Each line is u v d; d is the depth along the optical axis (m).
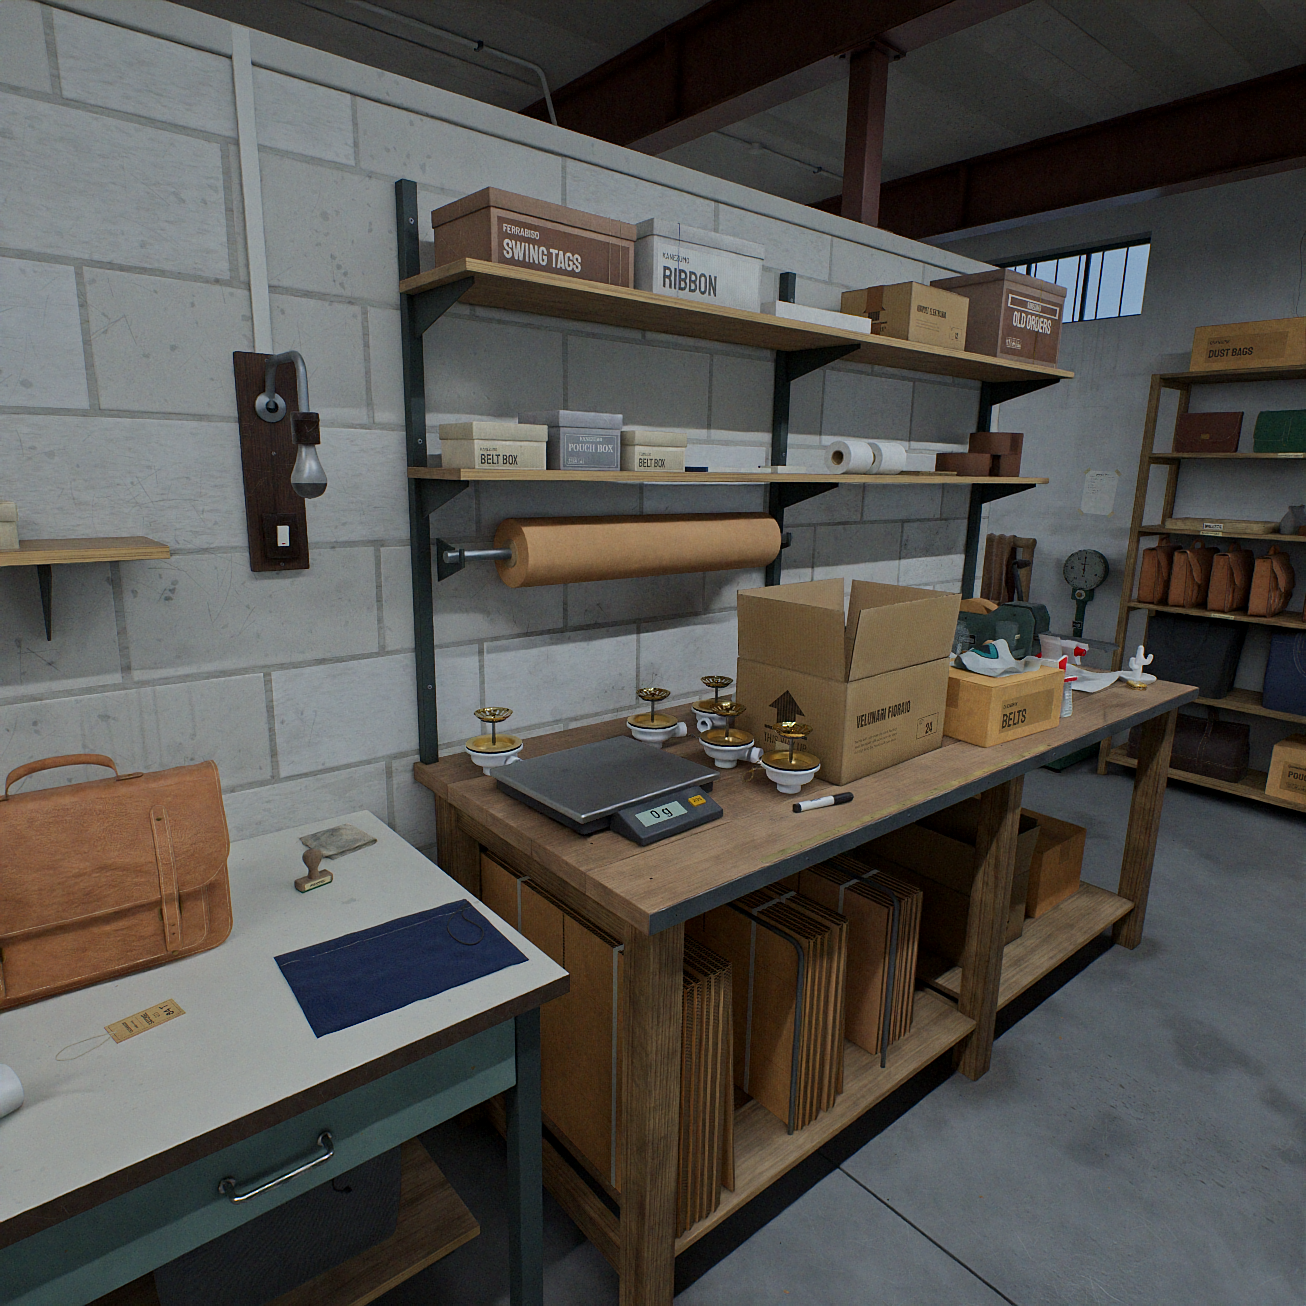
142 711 1.471
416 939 1.285
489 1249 1.665
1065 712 2.250
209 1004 1.126
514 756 1.718
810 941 1.668
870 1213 1.763
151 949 1.178
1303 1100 2.108
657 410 2.078
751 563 2.145
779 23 2.647
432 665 1.771
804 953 1.675
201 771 1.214
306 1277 1.390
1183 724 4.193
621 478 1.720
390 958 1.235
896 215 4.503
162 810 1.169
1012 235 4.794
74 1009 1.110
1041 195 3.926
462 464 1.591
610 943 1.528
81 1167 0.864
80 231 1.300
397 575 1.725
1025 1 2.145
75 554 1.202
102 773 1.448
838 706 1.701
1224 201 4.014
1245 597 3.977
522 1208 1.275
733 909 1.794
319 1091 0.990
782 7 2.631
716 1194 1.555
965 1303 1.576
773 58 2.681
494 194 1.424
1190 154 3.460
